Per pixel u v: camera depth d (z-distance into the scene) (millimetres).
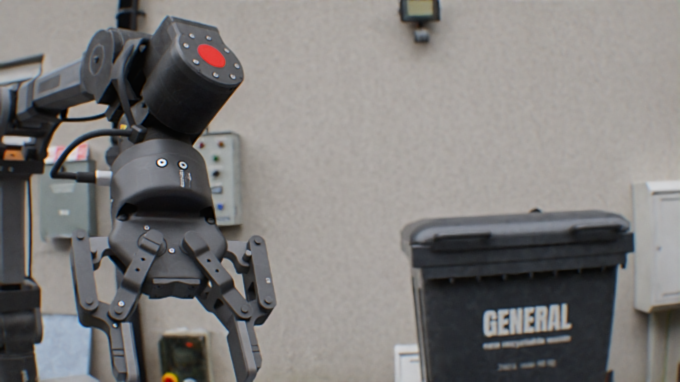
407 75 2663
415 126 2655
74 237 344
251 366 344
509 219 1397
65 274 2721
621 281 2570
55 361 2583
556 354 1393
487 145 2632
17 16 2799
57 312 2714
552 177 2610
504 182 2623
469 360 1404
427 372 1512
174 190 376
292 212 2668
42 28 2787
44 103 554
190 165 397
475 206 2625
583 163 2605
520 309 1393
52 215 2629
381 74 2671
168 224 386
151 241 361
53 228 2626
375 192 2650
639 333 2553
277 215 2671
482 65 2648
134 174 378
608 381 2527
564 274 1386
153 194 371
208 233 396
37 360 2587
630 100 2599
